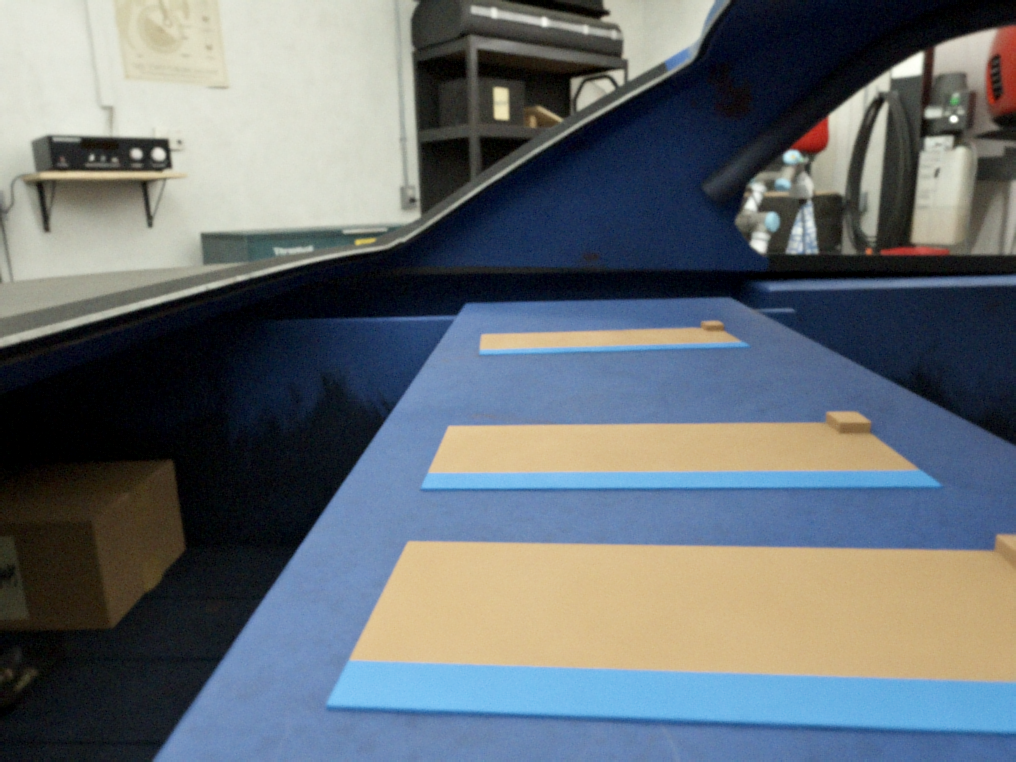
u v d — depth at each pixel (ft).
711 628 0.908
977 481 1.345
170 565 3.929
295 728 0.762
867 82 3.682
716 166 4.048
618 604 0.968
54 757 2.579
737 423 1.710
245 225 11.845
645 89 3.621
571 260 4.371
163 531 3.841
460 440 1.647
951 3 3.495
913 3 3.468
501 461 1.508
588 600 0.979
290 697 0.810
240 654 0.890
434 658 0.865
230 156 11.521
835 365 2.263
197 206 11.318
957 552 1.079
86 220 10.376
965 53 15.374
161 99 10.755
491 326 3.137
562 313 3.432
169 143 9.868
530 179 4.080
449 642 0.895
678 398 1.949
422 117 13.593
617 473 1.420
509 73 14.739
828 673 0.817
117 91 10.372
